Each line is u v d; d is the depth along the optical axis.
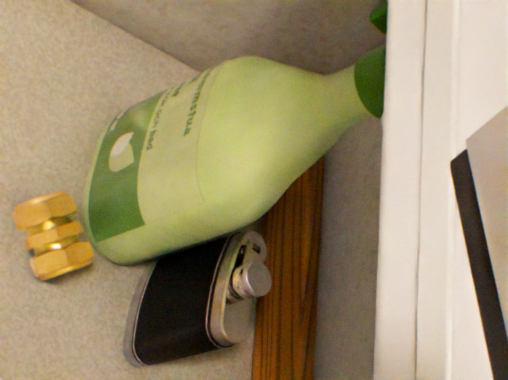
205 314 0.654
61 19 0.708
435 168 0.182
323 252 0.779
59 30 0.706
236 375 0.769
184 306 0.670
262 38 0.748
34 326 0.661
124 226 0.668
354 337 0.742
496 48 0.181
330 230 0.780
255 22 0.731
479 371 0.169
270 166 0.612
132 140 0.676
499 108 0.178
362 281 0.748
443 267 0.176
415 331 0.179
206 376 0.749
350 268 0.759
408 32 0.195
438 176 0.181
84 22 0.720
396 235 0.186
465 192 0.079
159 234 0.662
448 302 0.175
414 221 0.184
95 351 0.689
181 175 0.632
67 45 0.708
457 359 0.172
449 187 0.179
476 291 0.070
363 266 0.751
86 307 0.689
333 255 0.772
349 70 0.585
